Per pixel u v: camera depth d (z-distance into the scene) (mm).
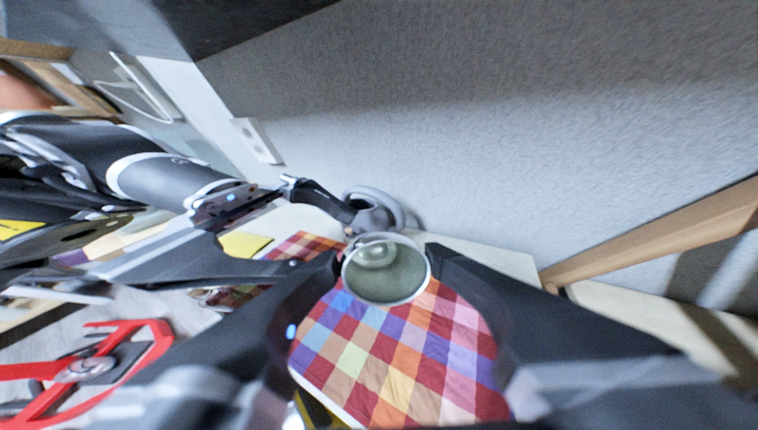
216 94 354
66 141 93
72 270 1188
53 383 757
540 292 58
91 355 726
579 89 156
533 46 148
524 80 165
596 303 284
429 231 433
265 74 272
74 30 186
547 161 211
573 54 143
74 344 892
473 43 160
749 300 245
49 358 844
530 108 179
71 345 889
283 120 335
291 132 353
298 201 174
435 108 214
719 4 107
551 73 155
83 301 1001
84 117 635
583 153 191
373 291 125
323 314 259
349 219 175
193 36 218
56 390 682
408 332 231
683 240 183
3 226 96
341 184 427
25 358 851
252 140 406
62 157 91
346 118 276
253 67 271
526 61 156
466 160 251
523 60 156
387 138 274
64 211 112
